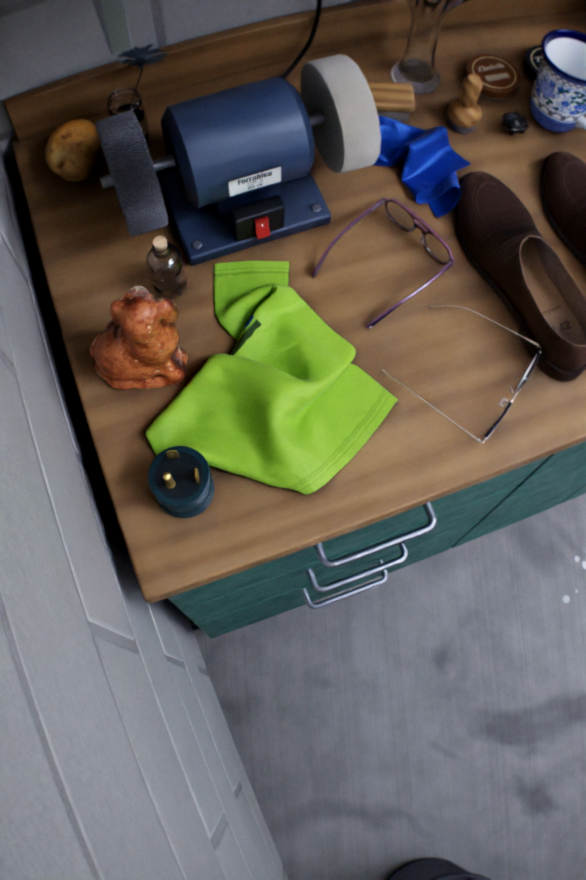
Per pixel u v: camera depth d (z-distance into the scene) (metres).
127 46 0.642
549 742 1.657
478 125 1.039
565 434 0.911
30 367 0.769
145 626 0.956
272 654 1.710
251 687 1.689
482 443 0.873
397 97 1.001
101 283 0.957
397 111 1.011
